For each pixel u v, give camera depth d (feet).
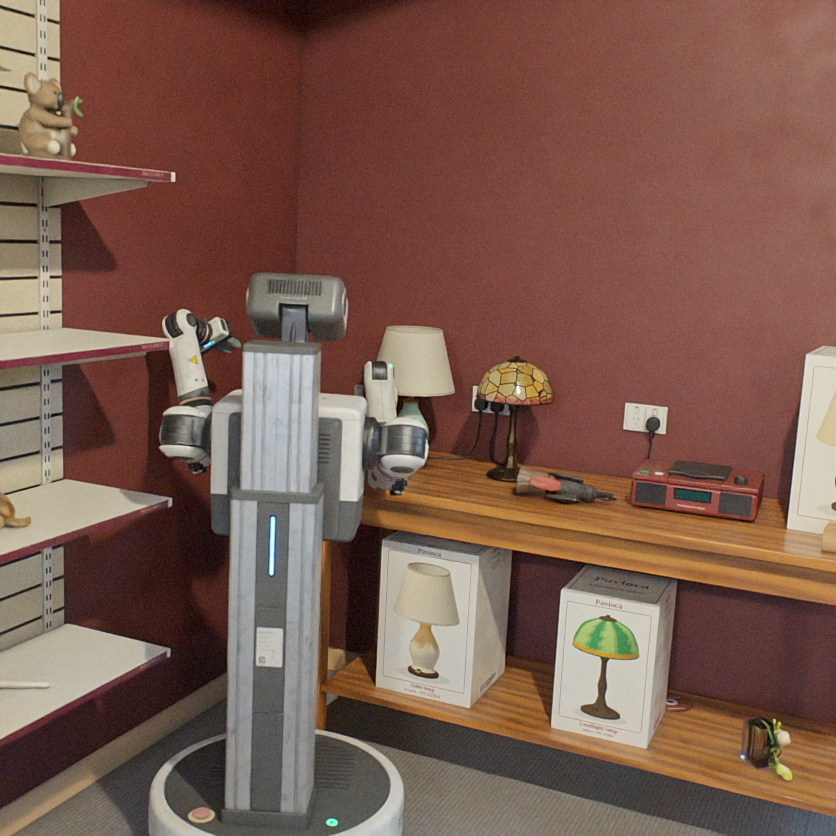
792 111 8.979
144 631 9.500
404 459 7.137
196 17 9.165
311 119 10.794
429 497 8.872
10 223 7.523
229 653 6.761
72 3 7.855
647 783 9.474
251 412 6.542
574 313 9.973
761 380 9.378
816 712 9.579
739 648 9.779
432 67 10.203
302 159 10.897
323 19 10.590
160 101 8.868
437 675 9.415
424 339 9.561
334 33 10.563
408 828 8.576
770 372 9.338
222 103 9.638
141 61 8.602
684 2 9.206
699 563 8.136
